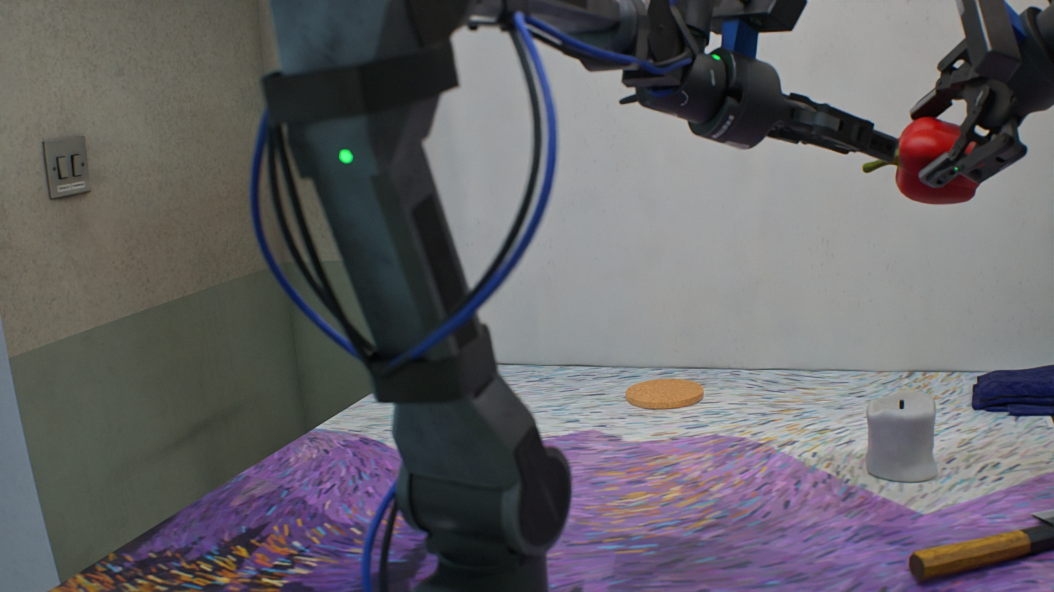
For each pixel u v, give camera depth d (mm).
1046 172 1130
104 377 1445
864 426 1072
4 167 1248
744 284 1313
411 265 460
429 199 463
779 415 1140
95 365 1427
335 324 1903
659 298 1362
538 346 1447
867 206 1226
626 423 1165
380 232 453
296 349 1951
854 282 1259
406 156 447
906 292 1234
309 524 943
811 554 790
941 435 1017
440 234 472
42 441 1320
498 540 532
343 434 1209
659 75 699
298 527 937
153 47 1532
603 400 1260
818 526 840
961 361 1228
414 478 552
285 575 835
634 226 1352
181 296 1621
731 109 730
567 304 1421
